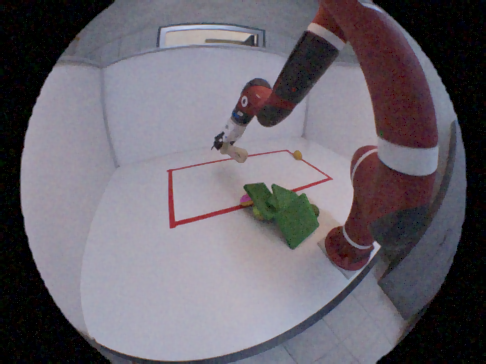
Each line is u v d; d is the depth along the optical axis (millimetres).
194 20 726
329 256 440
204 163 1032
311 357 500
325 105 1257
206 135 1235
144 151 1066
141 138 1005
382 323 490
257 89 423
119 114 822
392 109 88
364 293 907
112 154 922
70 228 313
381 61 65
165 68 809
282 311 315
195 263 444
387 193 137
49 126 164
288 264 448
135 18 433
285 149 1288
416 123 67
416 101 55
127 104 818
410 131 77
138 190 757
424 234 509
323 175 935
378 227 166
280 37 1070
